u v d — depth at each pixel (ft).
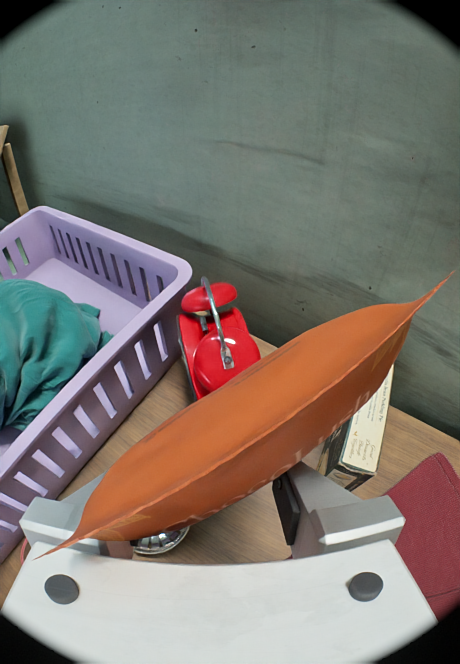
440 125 0.517
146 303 1.358
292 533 0.243
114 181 1.332
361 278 0.952
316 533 0.187
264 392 0.179
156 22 0.684
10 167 1.606
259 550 0.795
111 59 0.865
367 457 0.706
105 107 1.054
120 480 0.175
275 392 0.174
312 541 0.191
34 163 1.642
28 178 1.814
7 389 0.861
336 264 0.979
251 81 0.722
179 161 1.064
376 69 0.519
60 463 0.828
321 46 0.549
